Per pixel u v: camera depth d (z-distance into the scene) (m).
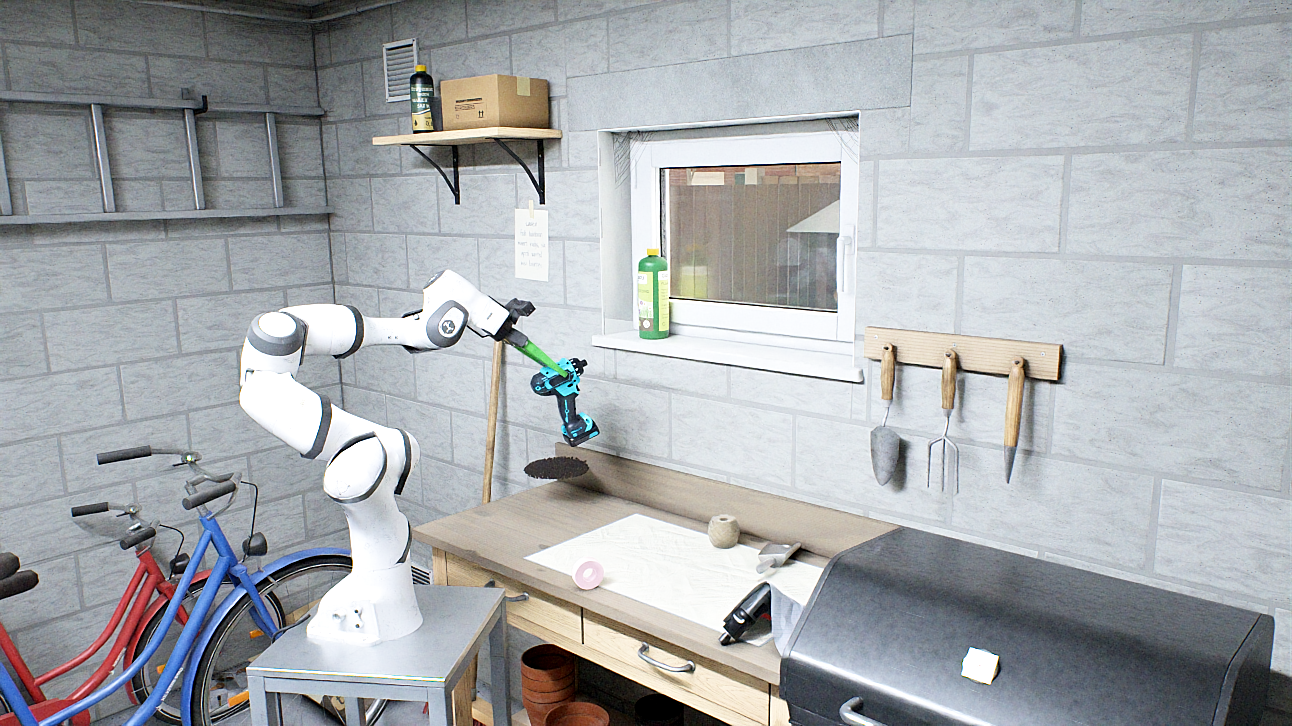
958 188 1.912
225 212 3.165
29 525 2.929
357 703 2.110
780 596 1.833
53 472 2.964
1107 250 1.741
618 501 2.668
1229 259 1.614
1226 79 1.575
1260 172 1.564
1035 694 1.308
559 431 2.860
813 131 2.254
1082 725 1.254
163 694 2.456
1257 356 1.607
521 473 3.016
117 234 3.021
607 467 2.710
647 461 2.627
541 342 2.851
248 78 3.279
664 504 2.579
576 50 2.566
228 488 2.264
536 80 2.596
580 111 2.593
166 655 3.298
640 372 2.592
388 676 1.677
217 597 3.413
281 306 3.468
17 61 2.765
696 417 2.481
